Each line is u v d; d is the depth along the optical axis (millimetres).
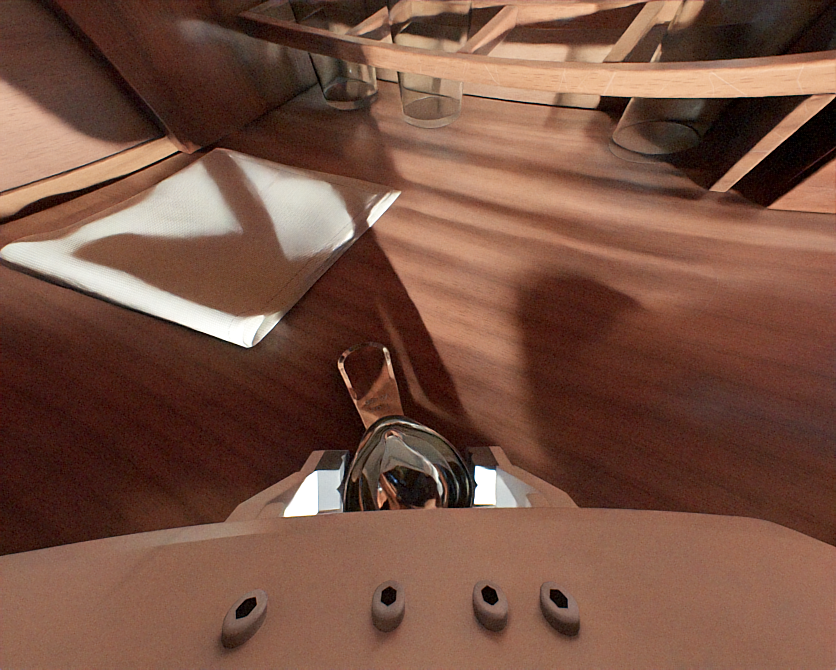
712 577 66
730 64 189
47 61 244
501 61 225
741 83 189
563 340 170
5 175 246
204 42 286
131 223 240
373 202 244
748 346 163
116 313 199
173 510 136
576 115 305
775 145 202
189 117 292
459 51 240
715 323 171
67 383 174
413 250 219
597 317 178
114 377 174
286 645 52
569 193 243
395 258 215
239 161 285
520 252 211
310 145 308
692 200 227
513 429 145
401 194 257
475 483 116
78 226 235
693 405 148
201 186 268
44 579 68
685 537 74
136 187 276
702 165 247
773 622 60
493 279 199
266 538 71
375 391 149
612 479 132
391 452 139
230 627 53
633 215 224
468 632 53
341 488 115
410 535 70
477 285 197
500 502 113
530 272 200
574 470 135
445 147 293
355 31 271
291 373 169
